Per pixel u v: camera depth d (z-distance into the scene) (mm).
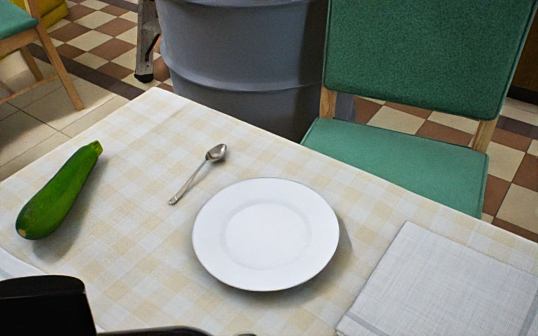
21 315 270
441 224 614
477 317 511
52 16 2862
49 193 622
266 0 1070
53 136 2047
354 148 1144
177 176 708
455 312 517
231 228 617
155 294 556
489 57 978
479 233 599
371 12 1029
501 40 952
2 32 1771
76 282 265
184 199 671
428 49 1025
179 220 642
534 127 1931
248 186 660
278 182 662
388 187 668
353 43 1088
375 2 1013
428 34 1009
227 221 625
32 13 1832
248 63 1193
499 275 549
